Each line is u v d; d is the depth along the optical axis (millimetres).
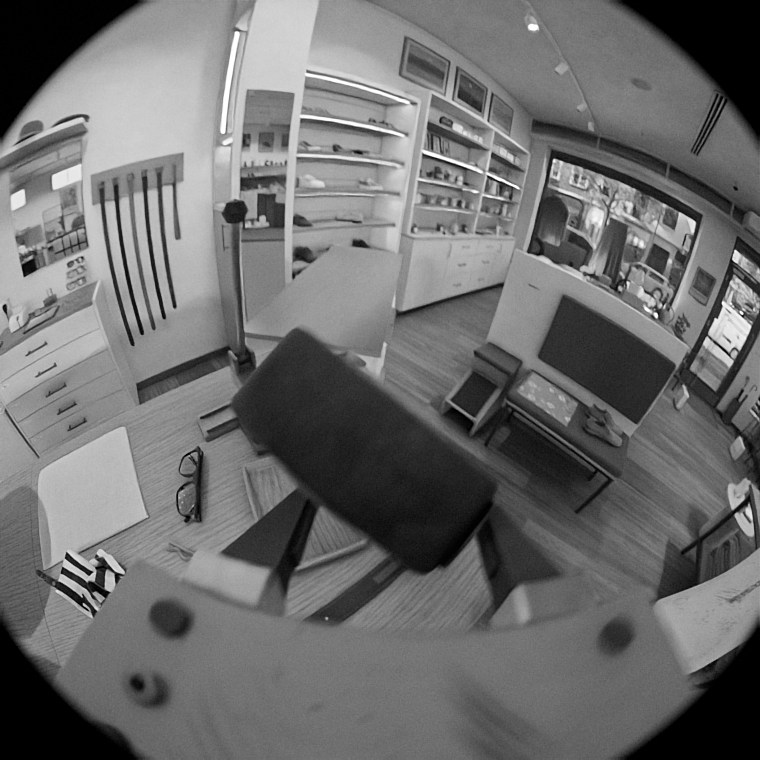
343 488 66
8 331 654
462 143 2572
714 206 1561
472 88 2089
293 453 68
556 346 1588
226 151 1289
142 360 1670
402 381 2208
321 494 66
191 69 737
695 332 2712
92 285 1086
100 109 520
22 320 687
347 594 334
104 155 747
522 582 52
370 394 72
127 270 1261
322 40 1048
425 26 1218
